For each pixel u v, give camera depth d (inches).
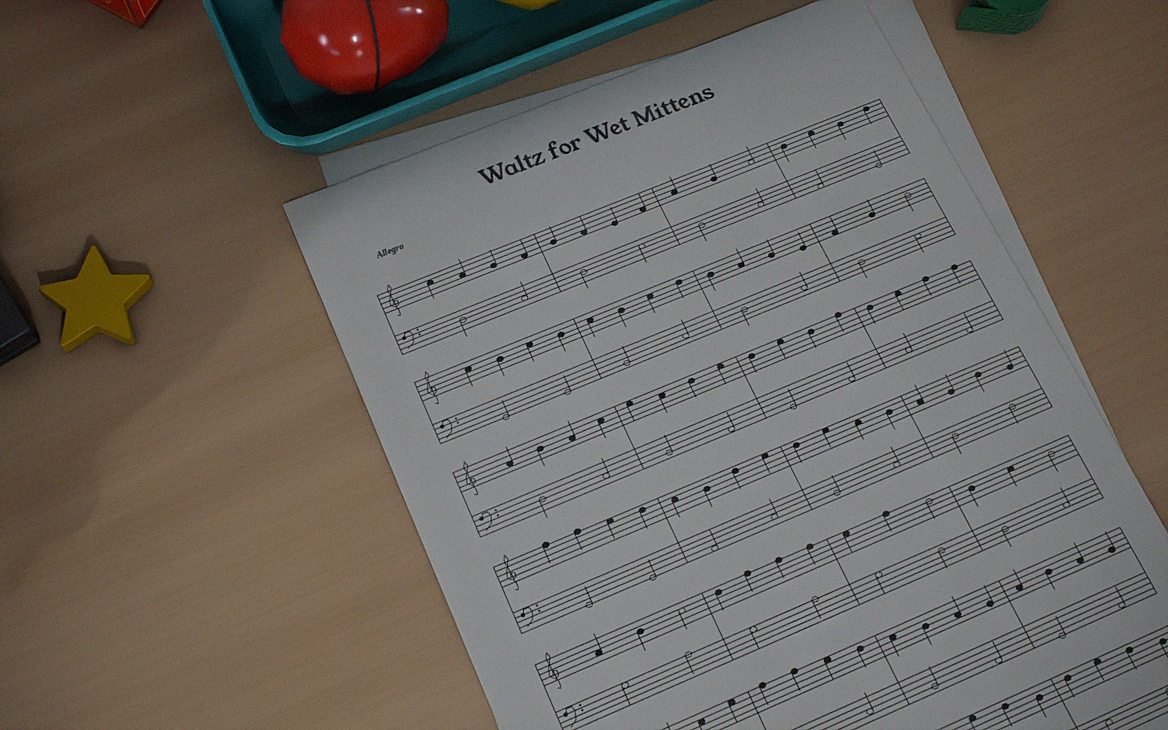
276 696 19.25
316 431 20.34
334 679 19.32
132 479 20.12
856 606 19.62
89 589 19.66
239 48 21.71
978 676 19.35
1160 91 22.02
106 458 20.21
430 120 21.81
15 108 21.83
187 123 21.77
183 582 19.70
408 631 19.52
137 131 21.72
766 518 19.98
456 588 19.66
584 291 20.96
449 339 20.73
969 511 20.02
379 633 19.51
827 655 19.42
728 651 19.43
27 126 21.74
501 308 20.88
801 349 20.72
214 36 22.21
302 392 20.51
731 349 20.71
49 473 20.14
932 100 21.94
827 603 19.63
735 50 22.16
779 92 21.95
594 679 19.31
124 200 21.39
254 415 20.41
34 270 21.05
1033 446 20.30
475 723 19.16
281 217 21.32
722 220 21.31
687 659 19.39
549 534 19.89
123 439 20.29
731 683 19.30
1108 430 20.38
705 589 19.68
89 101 21.87
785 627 19.53
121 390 20.51
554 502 20.03
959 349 20.73
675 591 19.67
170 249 21.16
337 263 21.07
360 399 20.49
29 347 20.61
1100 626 19.56
